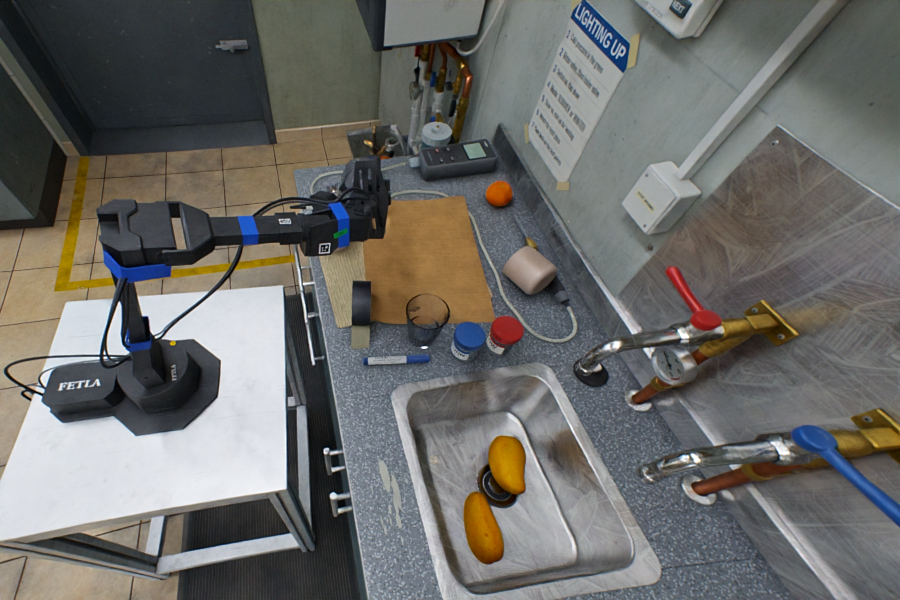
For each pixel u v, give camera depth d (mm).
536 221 1127
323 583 1451
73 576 1480
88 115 2655
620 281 899
